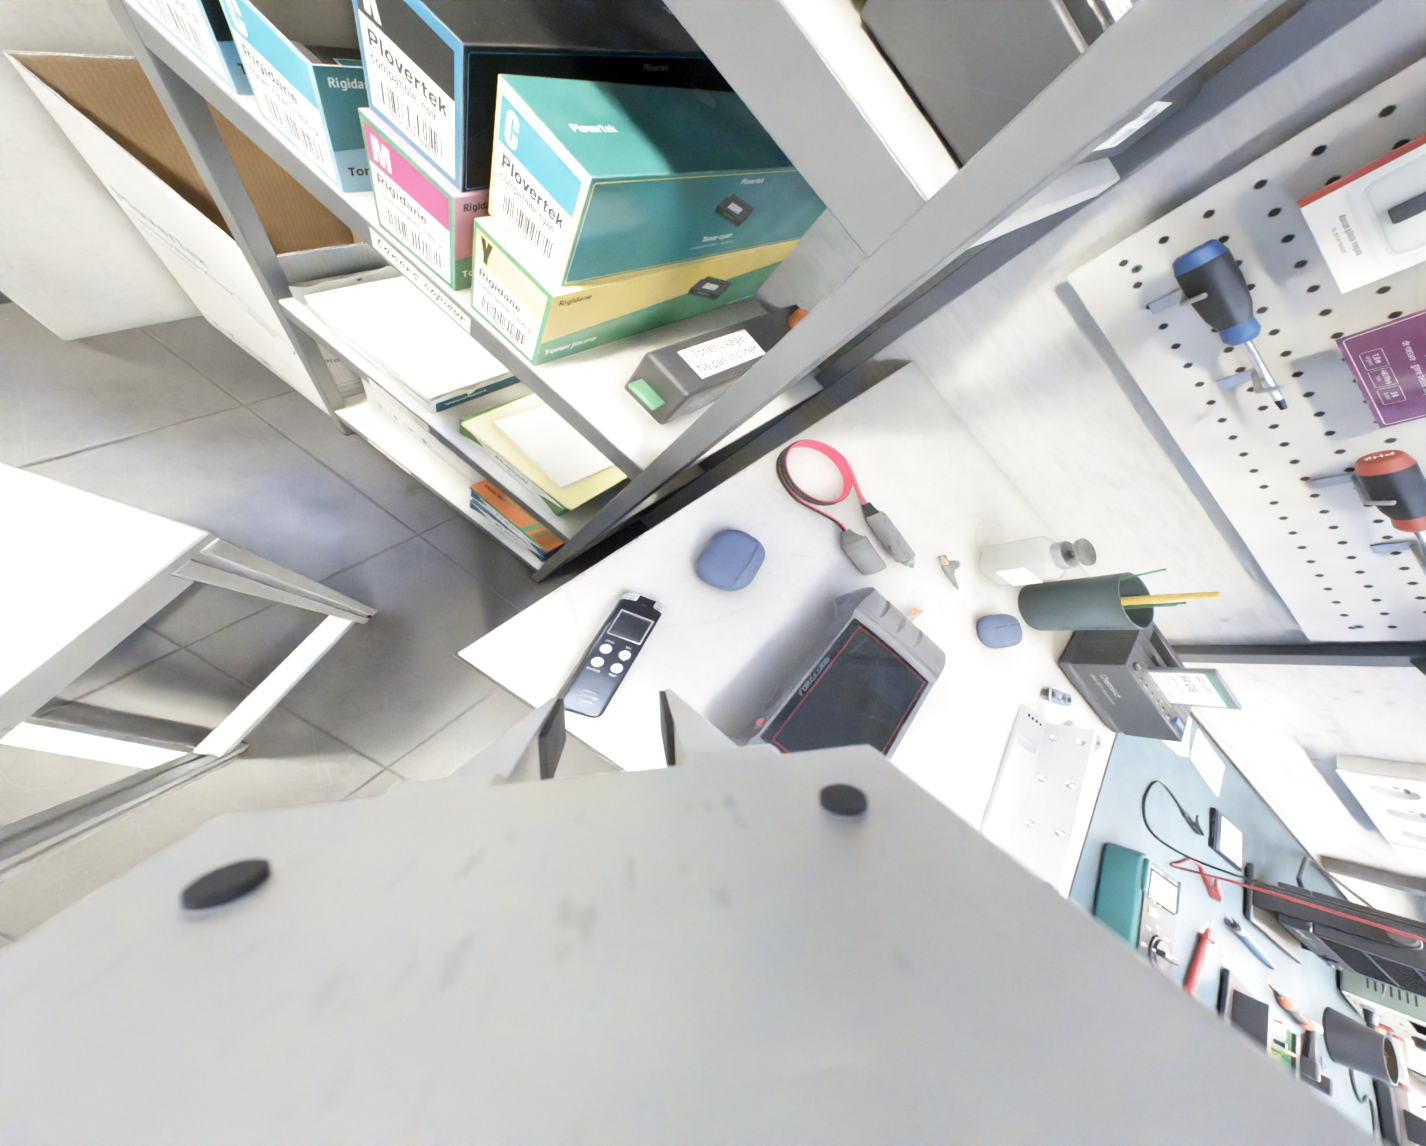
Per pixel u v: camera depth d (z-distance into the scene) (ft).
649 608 0.984
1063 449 1.761
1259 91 0.979
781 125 0.601
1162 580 1.959
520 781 0.312
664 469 1.391
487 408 2.355
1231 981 1.842
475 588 3.477
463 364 2.235
